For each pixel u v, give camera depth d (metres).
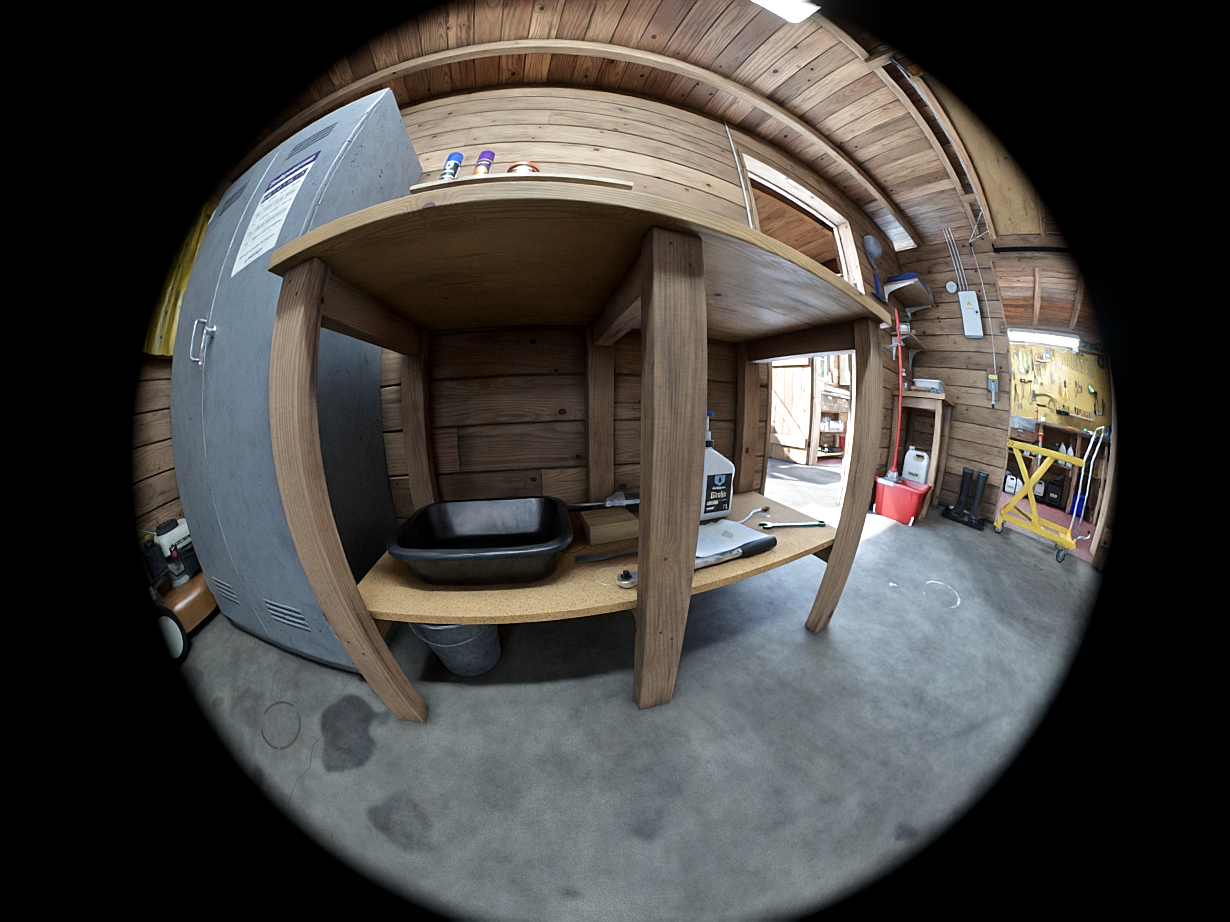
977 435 0.939
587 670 0.552
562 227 0.273
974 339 0.815
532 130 0.525
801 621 0.652
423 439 0.649
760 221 1.682
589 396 0.762
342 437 0.444
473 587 0.425
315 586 0.219
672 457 0.338
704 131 0.682
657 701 0.444
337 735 0.158
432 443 0.711
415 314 0.480
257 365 0.179
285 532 0.250
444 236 0.238
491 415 0.751
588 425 0.779
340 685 0.285
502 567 0.426
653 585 0.369
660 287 0.292
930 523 1.064
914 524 1.105
